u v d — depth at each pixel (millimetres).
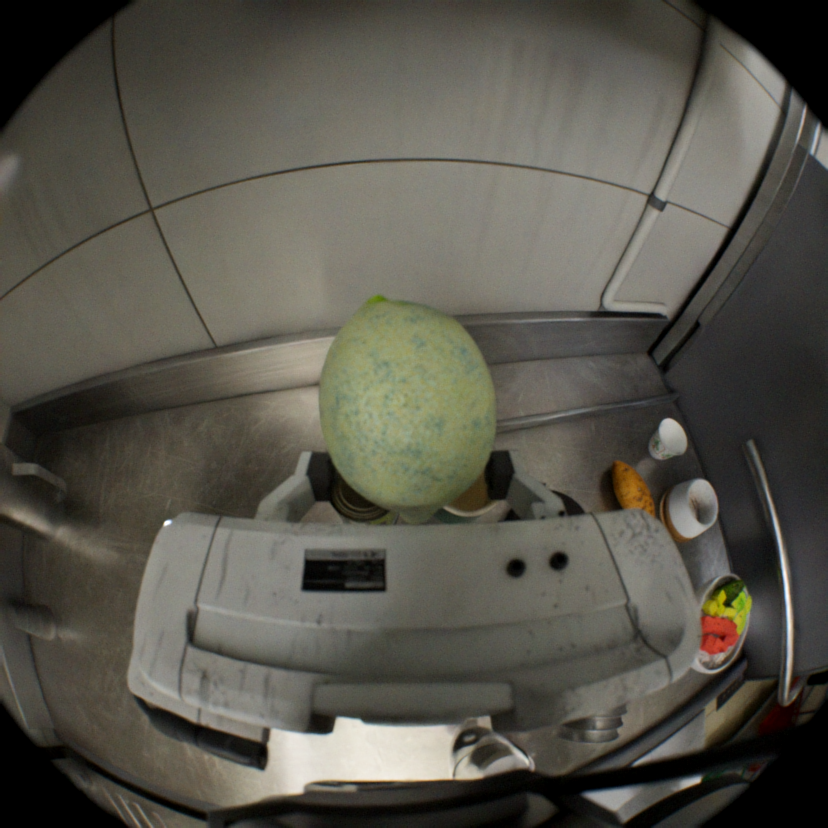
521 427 509
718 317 419
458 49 175
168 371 425
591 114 231
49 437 444
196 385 468
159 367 418
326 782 60
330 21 135
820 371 223
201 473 451
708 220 345
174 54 110
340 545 110
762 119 139
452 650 84
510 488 152
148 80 120
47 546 343
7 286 195
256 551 106
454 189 316
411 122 242
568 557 104
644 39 122
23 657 180
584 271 443
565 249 404
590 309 520
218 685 67
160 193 232
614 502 464
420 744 295
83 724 185
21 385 344
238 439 482
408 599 95
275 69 166
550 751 282
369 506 344
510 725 79
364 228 343
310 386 532
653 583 91
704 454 493
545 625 88
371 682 74
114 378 406
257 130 216
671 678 58
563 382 563
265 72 166
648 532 107
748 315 352
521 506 148
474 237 376
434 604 94
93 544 370
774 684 704
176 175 224
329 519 437
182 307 368
